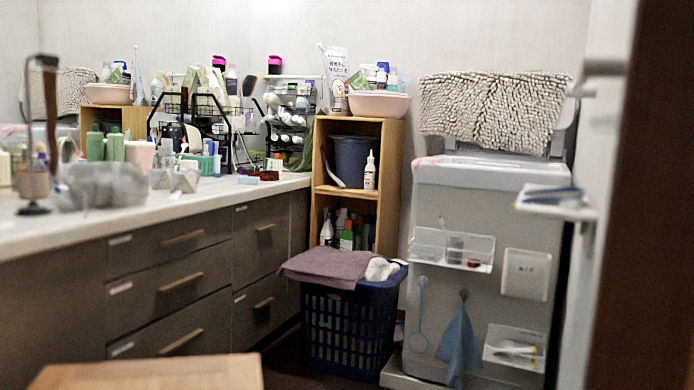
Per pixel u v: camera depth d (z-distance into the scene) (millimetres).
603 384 901
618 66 879
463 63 2336
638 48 815
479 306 1797
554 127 2044
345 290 1936
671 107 808
